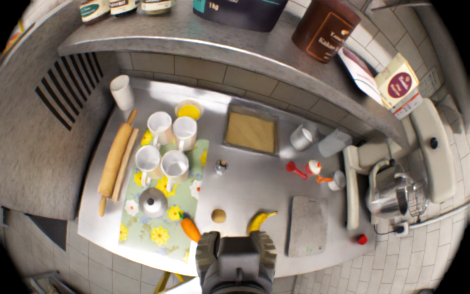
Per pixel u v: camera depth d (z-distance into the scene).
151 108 0.610
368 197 0.549
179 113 0.608
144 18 0.207
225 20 0.220
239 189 0.564
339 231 0.575
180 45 0.200
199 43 0.197
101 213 0.369
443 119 0.230
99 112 0.487
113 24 0.188
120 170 0.465
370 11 0.189
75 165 0.379
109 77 0.483
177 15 0.226
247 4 0.185
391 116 0.307
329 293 0.720
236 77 0.572
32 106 0.141
